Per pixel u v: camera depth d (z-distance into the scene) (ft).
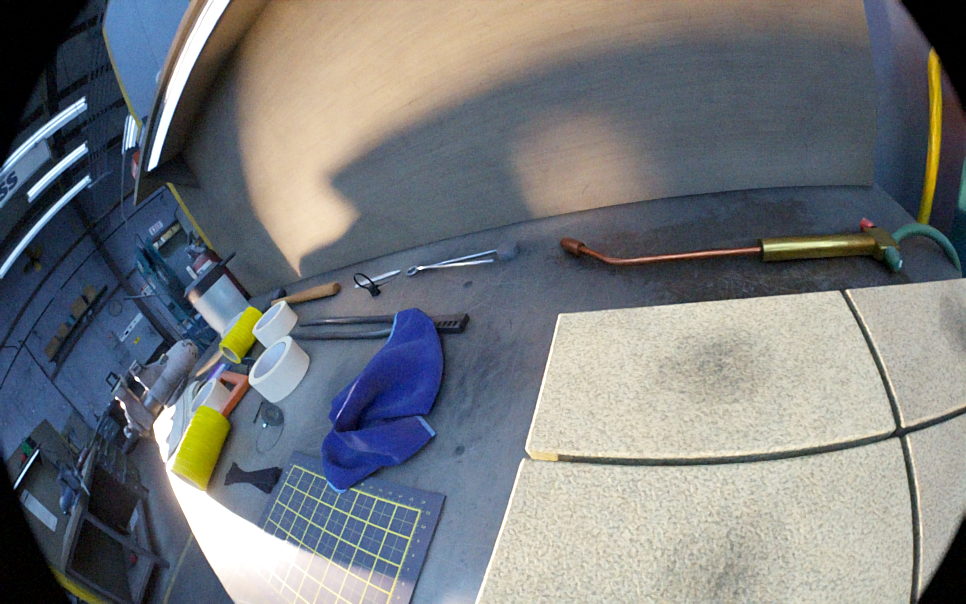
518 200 1.718
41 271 5.444
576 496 0.473
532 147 1.477
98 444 5.649
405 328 1.316
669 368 0.576
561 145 1.426
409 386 1.116
